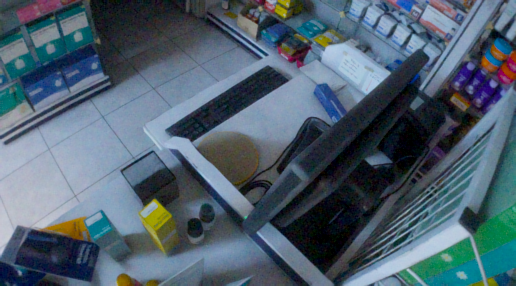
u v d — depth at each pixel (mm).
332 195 635
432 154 1737
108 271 504
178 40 2432
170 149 648
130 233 552
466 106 1403
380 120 402
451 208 392
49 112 1776
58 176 1609
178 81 2163
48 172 1610
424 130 687
